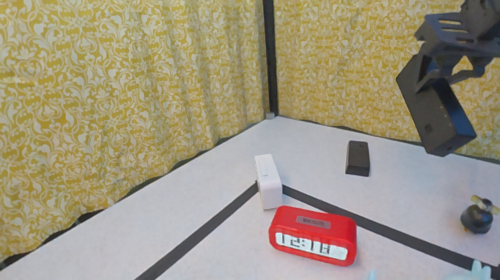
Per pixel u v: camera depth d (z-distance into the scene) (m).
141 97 0.539
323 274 0.342
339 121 0.847
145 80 0.542
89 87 0.452
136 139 0.569
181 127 0.667
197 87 0.666
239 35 0.770
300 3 0.735
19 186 0.383
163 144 0.627
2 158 0.352
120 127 0.530
